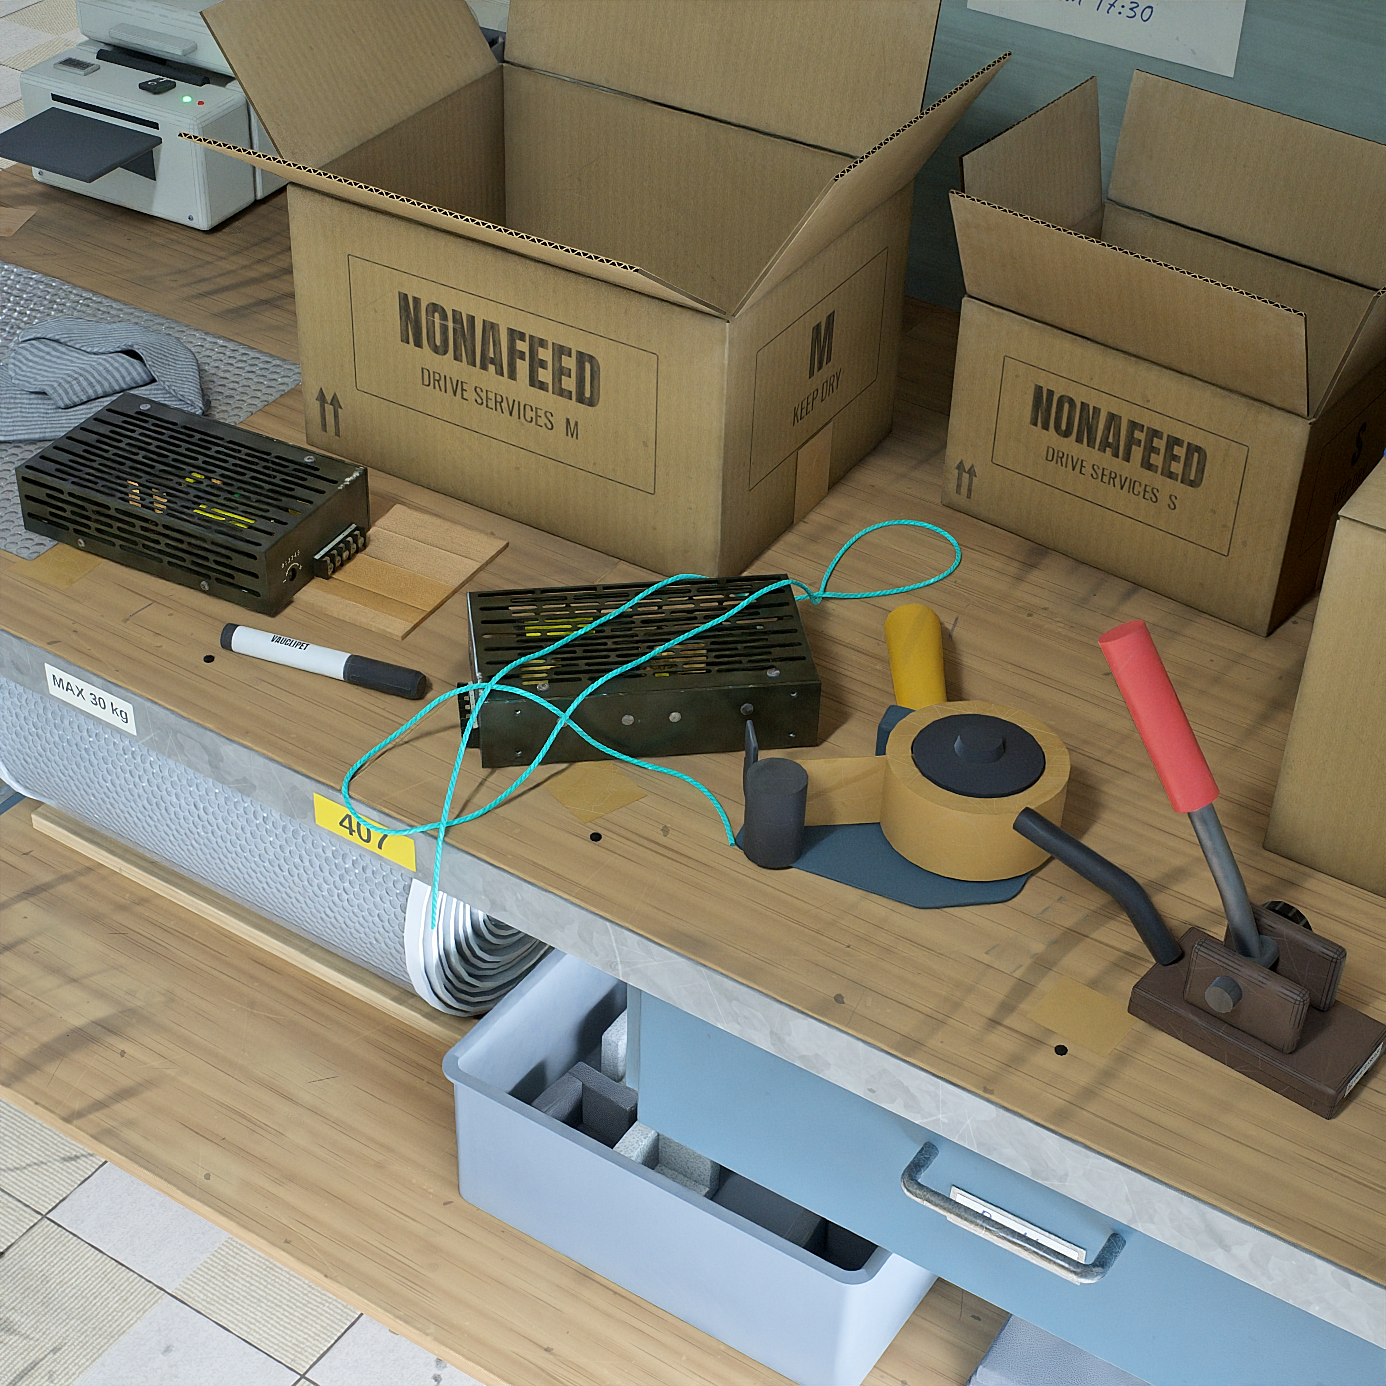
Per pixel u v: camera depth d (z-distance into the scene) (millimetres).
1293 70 1623
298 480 1547
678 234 1725
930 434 1719
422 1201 1885
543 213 1783
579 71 1698
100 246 1919
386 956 1947
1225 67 1648
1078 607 1550
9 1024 2025
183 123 1875
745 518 1546
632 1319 1799
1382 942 1302
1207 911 1318
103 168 1845
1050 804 1312
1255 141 1581
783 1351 1740
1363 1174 1167
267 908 2041
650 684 1389
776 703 1399
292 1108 1959
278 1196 1884
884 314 1630
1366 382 1488
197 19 1914
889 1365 1771
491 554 1572
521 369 1535
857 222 1539
